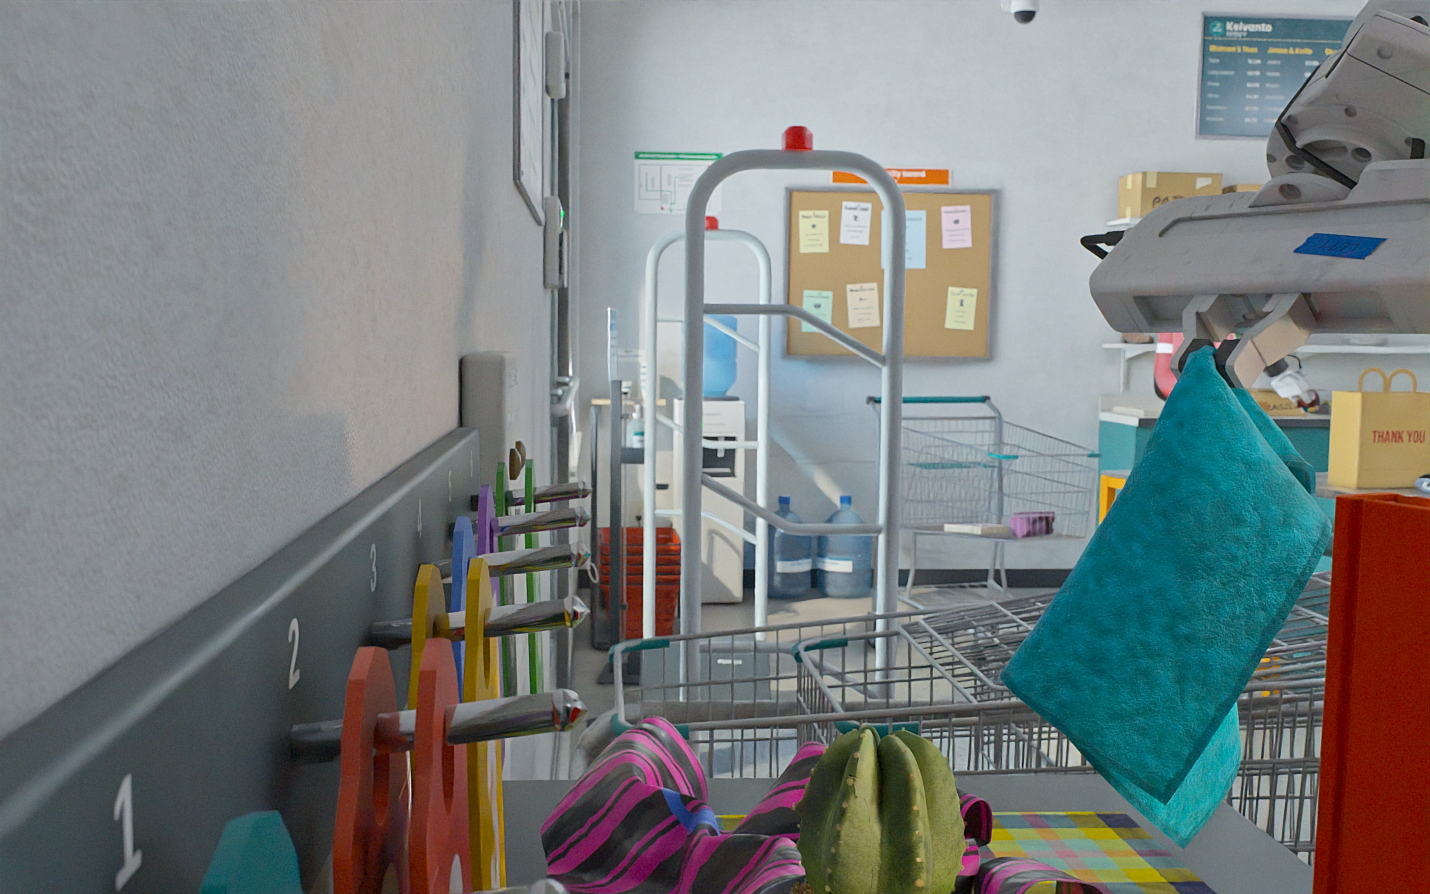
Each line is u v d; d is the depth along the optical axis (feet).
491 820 1.451
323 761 1.061
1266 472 2.015
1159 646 2.046
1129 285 2.342
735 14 21.620
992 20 21.881
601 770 2.941
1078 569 2.144
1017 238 22.209
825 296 22.039
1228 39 22.127
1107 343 22.452
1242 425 2.040
